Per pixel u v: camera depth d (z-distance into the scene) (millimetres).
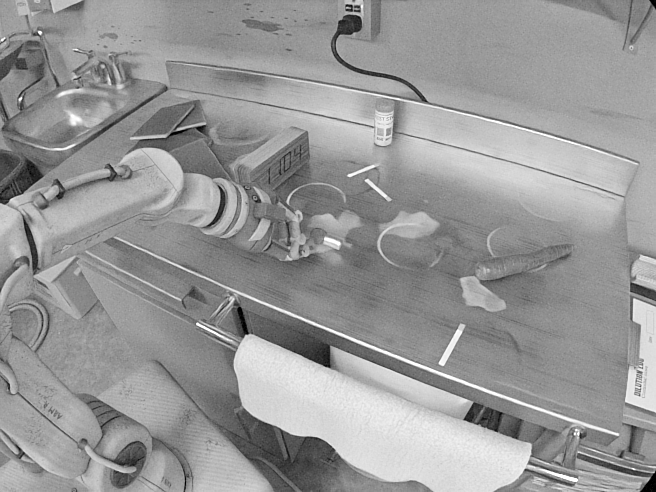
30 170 1933
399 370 476
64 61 1224
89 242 318
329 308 514
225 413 1074
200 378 964
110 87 1083
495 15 617
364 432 434
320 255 576
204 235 614
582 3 531
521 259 523
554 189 658
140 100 1007
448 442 393
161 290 639
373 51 765
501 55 656
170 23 936
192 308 710
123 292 838
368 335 484
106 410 385
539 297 507
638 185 663
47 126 1118
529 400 412
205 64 911
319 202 655
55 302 1592
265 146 659
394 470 471
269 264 569
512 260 521
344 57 801
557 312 488
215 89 935
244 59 913
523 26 605
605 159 620
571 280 522
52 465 289
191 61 987
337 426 465
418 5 667
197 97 946
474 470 392
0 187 1576
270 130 817
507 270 517
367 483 1137
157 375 613
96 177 306
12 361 247
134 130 855
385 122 724
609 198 638
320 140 782
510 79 675
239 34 873
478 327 482
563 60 606
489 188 664
